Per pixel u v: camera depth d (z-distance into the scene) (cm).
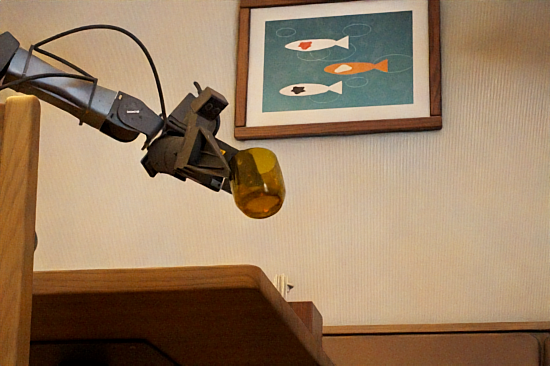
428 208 275.9
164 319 153.2
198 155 181.1
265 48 297.6
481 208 273.3
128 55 306.5
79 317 153.5
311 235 279.4
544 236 268.0
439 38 287.8
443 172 278.1
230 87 297.2
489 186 274.7
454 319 265.7
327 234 278.7
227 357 173.7
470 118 281.4
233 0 305.7
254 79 295.2
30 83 185.6
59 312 151.3
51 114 305.1
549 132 276.2
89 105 186.9
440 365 250.1
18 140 114.0
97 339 165.1
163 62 303.6
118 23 310.4
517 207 271.6
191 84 299.8
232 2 305.6
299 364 176.8
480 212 273.0
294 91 291.8
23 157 113.5
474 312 265.3
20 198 112.4
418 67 287.3
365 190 280.5
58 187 297.5
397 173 280.4
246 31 299.2
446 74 286.5
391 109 284.9
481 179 275.6
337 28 295.4
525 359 247.6
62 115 304.4
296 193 283.9
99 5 313.5
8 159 113.7
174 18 307.5
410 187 278.5
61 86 186.4
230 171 176.6
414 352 252.9
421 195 277.3
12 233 111.7
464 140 279.8
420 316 267.5
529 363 247.1
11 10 318.7
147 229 288.6
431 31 288.7
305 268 277.0
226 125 293.8
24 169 113.1
